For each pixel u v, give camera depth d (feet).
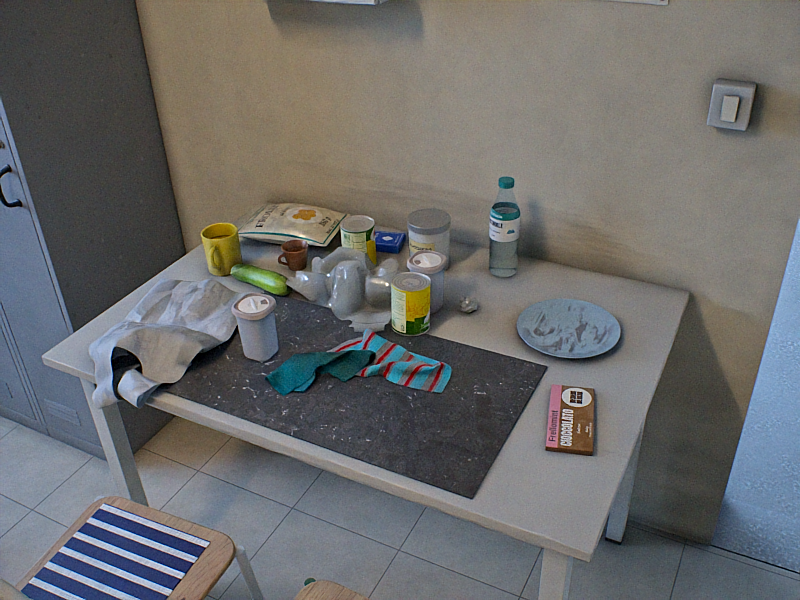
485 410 4.421
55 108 5.961
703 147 4.911
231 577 6.437
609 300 5.336
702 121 4.833
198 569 4.708
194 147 6.957
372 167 6.174
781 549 6.466
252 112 6.451
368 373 4.700
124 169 6.745
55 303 6.542
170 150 7.116
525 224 5.796
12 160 5.823
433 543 6.670
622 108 5.025
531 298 5.389
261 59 6.139
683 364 5.772
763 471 7.216
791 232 4.919
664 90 4.845
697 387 5.815
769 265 5.094
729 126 4.646
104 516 5.074
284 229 5.979
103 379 4.753
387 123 5.905
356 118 6.010
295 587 6.338
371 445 4.215
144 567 4.723
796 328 9.085
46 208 6.100
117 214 6.791
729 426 5.856
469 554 6.560
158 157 7.082
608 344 4.843
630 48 4.812
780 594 6.101
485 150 5.639
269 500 7.140
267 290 5.505
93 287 6.729
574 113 5.192
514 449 4.167
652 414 6.128
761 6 4.358
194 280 5.741
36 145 5.883
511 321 5.166
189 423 8.059
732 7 4.430
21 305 6.821
